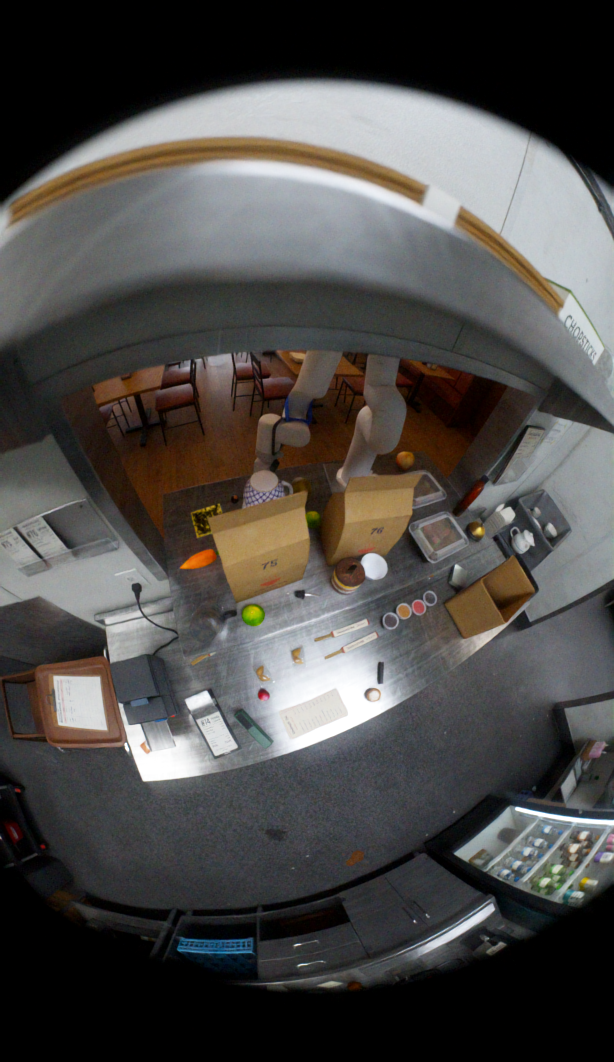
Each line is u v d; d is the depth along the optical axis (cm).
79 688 61.7
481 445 88.4
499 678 164.7
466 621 90.2
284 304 24.7
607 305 21.8
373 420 62.8
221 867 63.8
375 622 92.9
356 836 91.9
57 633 68.6
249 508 46.8
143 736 56.6
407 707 148.9
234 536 50.2
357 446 80.2
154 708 55.0
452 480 108.7
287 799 105.8
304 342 30.3
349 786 115.0
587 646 188.2
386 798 110.5
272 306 24.4
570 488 129.8
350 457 85.4
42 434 21.6
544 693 157.1
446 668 86.0
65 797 56.8
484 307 5.3
